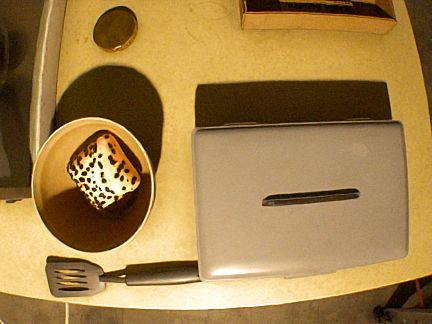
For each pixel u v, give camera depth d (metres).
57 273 0.446
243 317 1.332
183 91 0.476
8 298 1.339
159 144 0.471
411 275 0.453
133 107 0.475
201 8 0.485
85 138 0.421
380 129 0.382
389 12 0.441
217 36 0.482
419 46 1.413
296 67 0.477
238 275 0.373
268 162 0.380
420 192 0.462
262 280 0.456
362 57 0.478
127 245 0.461
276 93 0.475
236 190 0.378
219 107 0.474
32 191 0.361
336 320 1.325
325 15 0.428
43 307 1.337
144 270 0.458
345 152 0.380
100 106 0.476
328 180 0.378
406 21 0.483
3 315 1.331
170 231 0.462
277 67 0.477
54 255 0.460
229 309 1.335
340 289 0.453
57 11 0.457
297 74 0.477
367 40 0.480
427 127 0.470
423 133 0.469
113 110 0.475
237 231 0.375
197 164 0.383
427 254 0.455
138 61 0.480
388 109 0.472
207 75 0.477
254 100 0.474
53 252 0.461
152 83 0.477
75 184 0.444
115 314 1.335
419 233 0.458
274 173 0.379
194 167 0.386
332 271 0.388
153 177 0.362
